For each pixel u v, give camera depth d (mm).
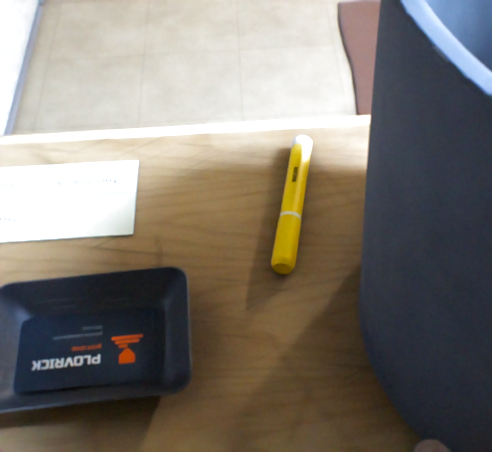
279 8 2127
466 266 226
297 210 461
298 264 451
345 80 1906
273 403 391
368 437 378
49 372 401
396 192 256
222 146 522
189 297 438
